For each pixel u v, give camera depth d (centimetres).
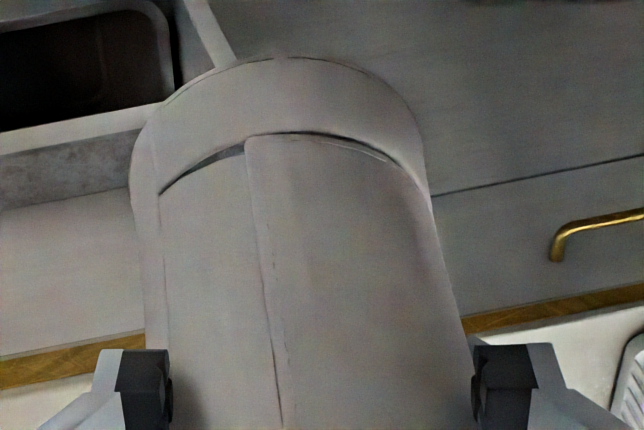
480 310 83.2
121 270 62.1
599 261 85.4
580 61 106.6
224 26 121.5
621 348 82.1
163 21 93.2
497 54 109.6
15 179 66.5
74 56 138.2
